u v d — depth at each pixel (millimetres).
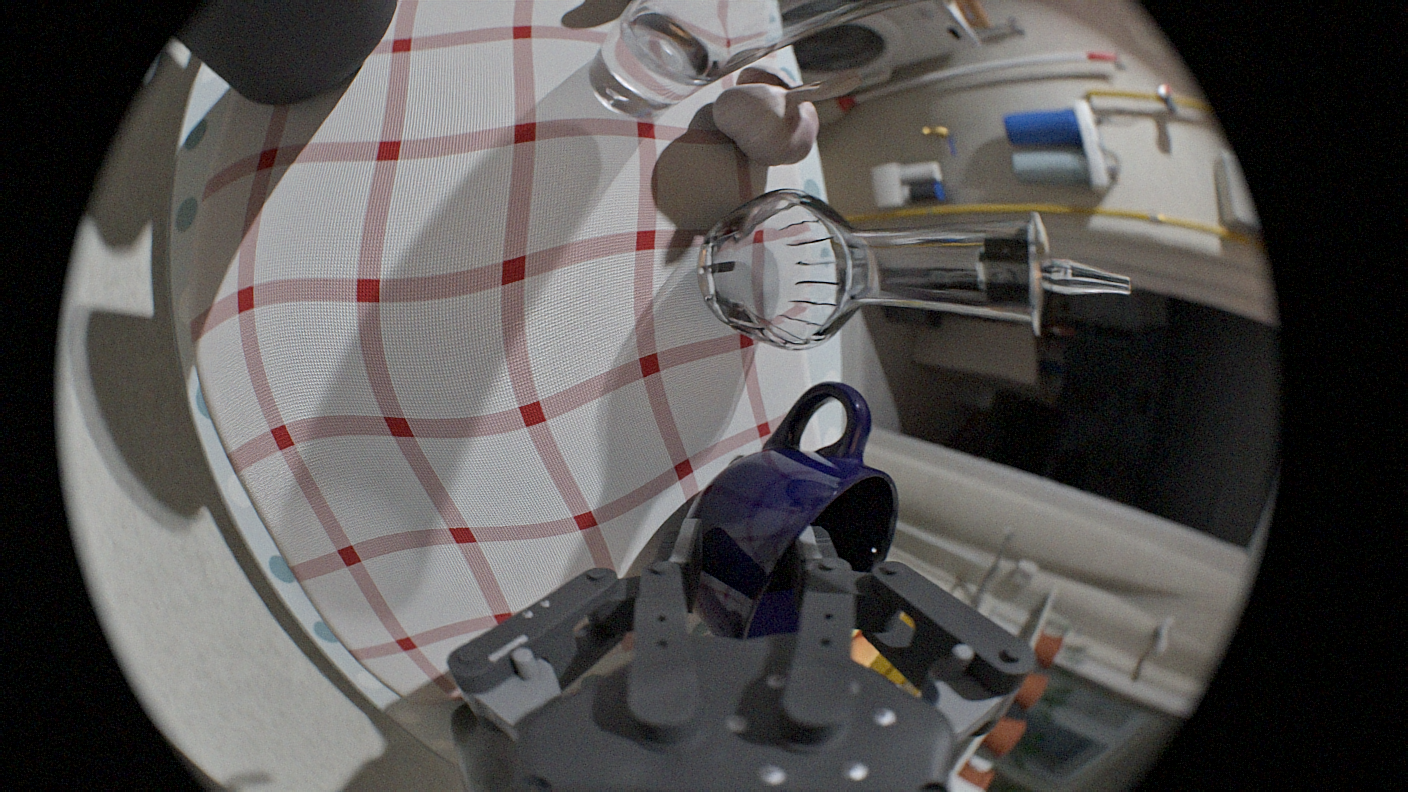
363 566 117
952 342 1740
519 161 123
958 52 627
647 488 181
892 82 898
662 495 186
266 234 77
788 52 171
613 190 144
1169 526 401
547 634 80
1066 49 295
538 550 158
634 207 150
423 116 99
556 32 111
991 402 2315
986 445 3540
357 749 119
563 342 148
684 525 143
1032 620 842
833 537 201
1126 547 528
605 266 150
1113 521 631
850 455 153
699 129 156
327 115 76
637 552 185
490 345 134
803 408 181
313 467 103
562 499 160
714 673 66
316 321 97
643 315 163
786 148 144
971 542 1155
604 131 136
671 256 163
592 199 141
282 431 94
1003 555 1017
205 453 72
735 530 140
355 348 107
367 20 50
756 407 205
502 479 145
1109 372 3766
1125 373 3424
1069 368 4604
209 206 55
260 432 88
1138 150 271
